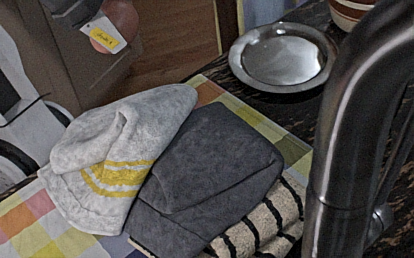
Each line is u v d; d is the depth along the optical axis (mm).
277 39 786
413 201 569
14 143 1026
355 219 340
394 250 531
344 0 722
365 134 280
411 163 605
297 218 535
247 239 505
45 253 566
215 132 587
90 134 637
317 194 337
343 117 275
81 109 1878
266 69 741
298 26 792
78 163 604
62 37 1672
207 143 573
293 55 756
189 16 2452
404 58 226
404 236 541
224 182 526
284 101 696
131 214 564
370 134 280
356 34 244
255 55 765
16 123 1011
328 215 342
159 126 576
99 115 668
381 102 260
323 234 360
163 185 524
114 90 2135
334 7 755
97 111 683
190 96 665
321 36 770
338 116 277
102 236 575
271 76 729
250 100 703
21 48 1636
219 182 525
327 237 360
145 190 560
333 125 285
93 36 567
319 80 704
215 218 515
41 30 1606
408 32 215
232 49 768
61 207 602
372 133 280
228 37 1118
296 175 607
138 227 548
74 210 589
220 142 571
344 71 256
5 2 1514
